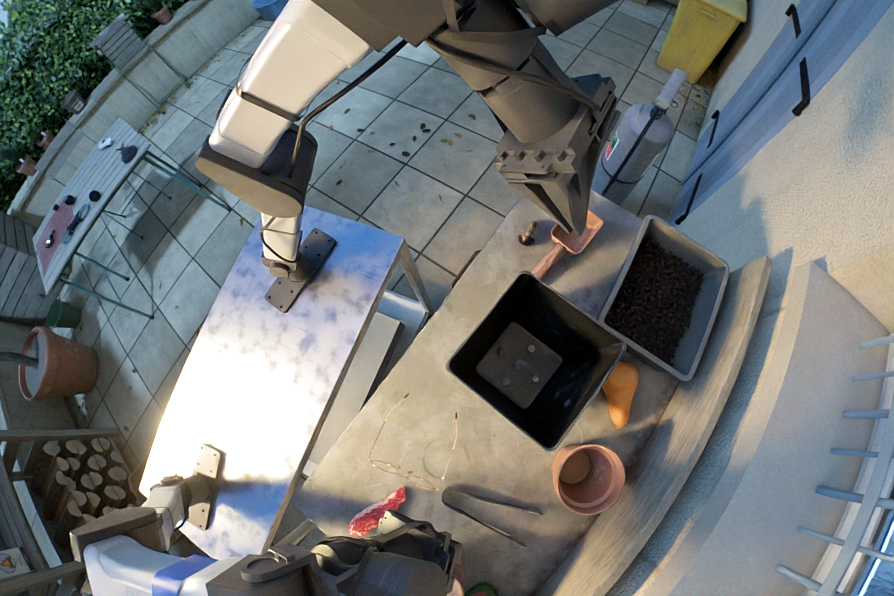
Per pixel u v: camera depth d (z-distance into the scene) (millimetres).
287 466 571
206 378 651
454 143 1737
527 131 208
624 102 1661
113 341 1768
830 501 215
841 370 266
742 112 949
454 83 1884
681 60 1546
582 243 598
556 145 196
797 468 253
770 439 280
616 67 1751
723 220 798
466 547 489
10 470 925
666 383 510
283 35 155
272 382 624
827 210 350
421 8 130
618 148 1055
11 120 1610
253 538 536
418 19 136
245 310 682
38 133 1686
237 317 680
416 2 127
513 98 185
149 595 163
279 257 502
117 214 1959
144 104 2341
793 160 505
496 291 614
